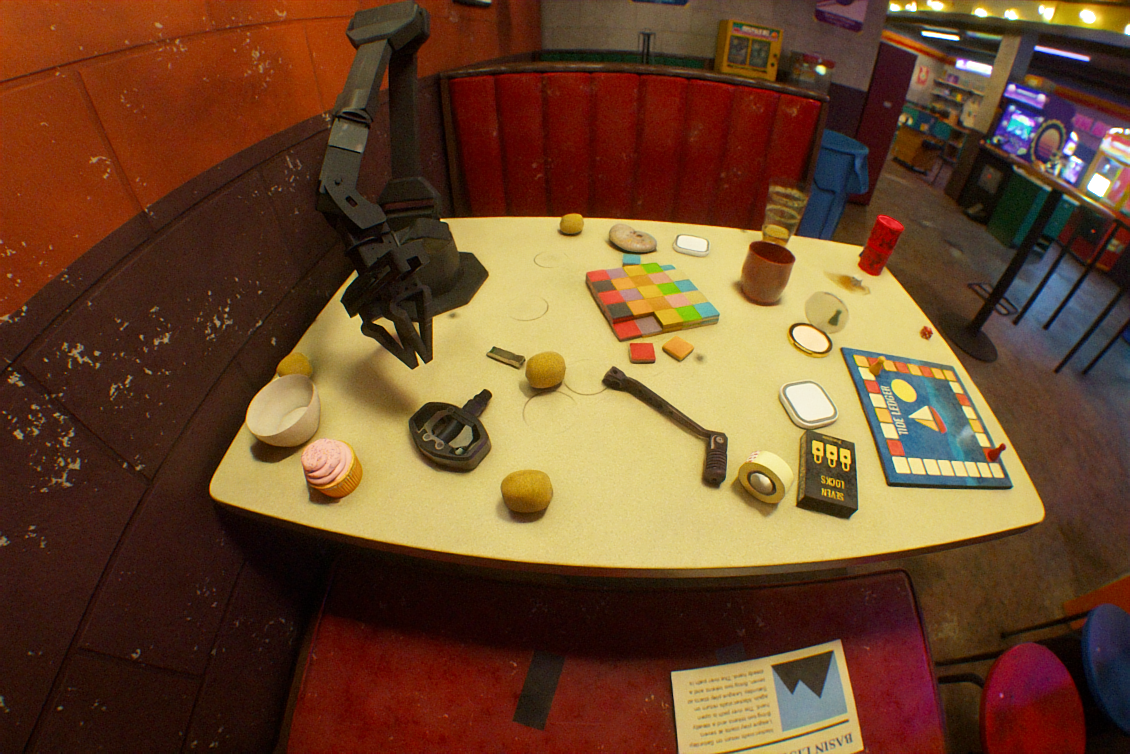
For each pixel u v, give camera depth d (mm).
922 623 491
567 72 937
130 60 190
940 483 370
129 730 179
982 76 4691
